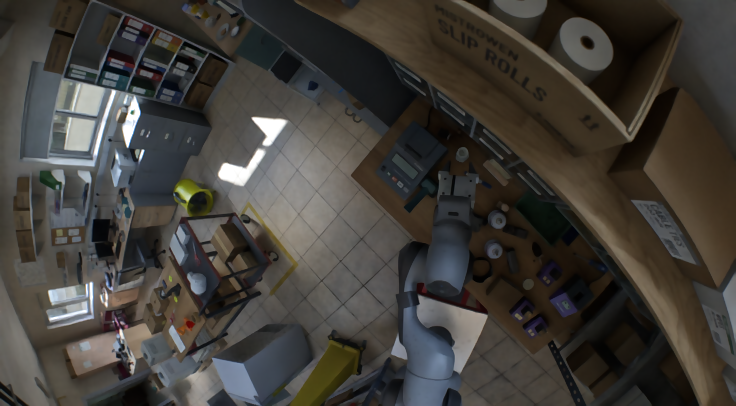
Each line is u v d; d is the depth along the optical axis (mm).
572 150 216
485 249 1006
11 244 1344
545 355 1566
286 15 426
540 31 230
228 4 765
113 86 1723
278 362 1927
